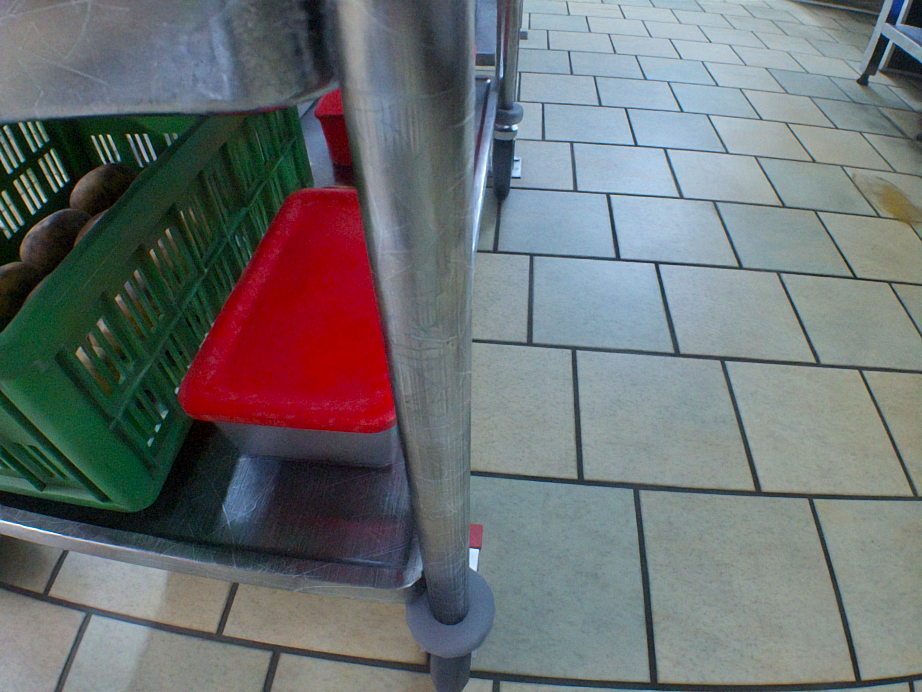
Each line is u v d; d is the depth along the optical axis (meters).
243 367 0.330
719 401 0.669
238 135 0.420
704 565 0.524
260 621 0.484
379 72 0.083
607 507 0.570
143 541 0.312
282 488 0.349
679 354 0.726
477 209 0.564
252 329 0.353
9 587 0.489
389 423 0.301
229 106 0.094
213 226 0.394
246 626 0.481
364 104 0.088
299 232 0.429
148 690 0.435
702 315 0.778
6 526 0.321
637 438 0.631
